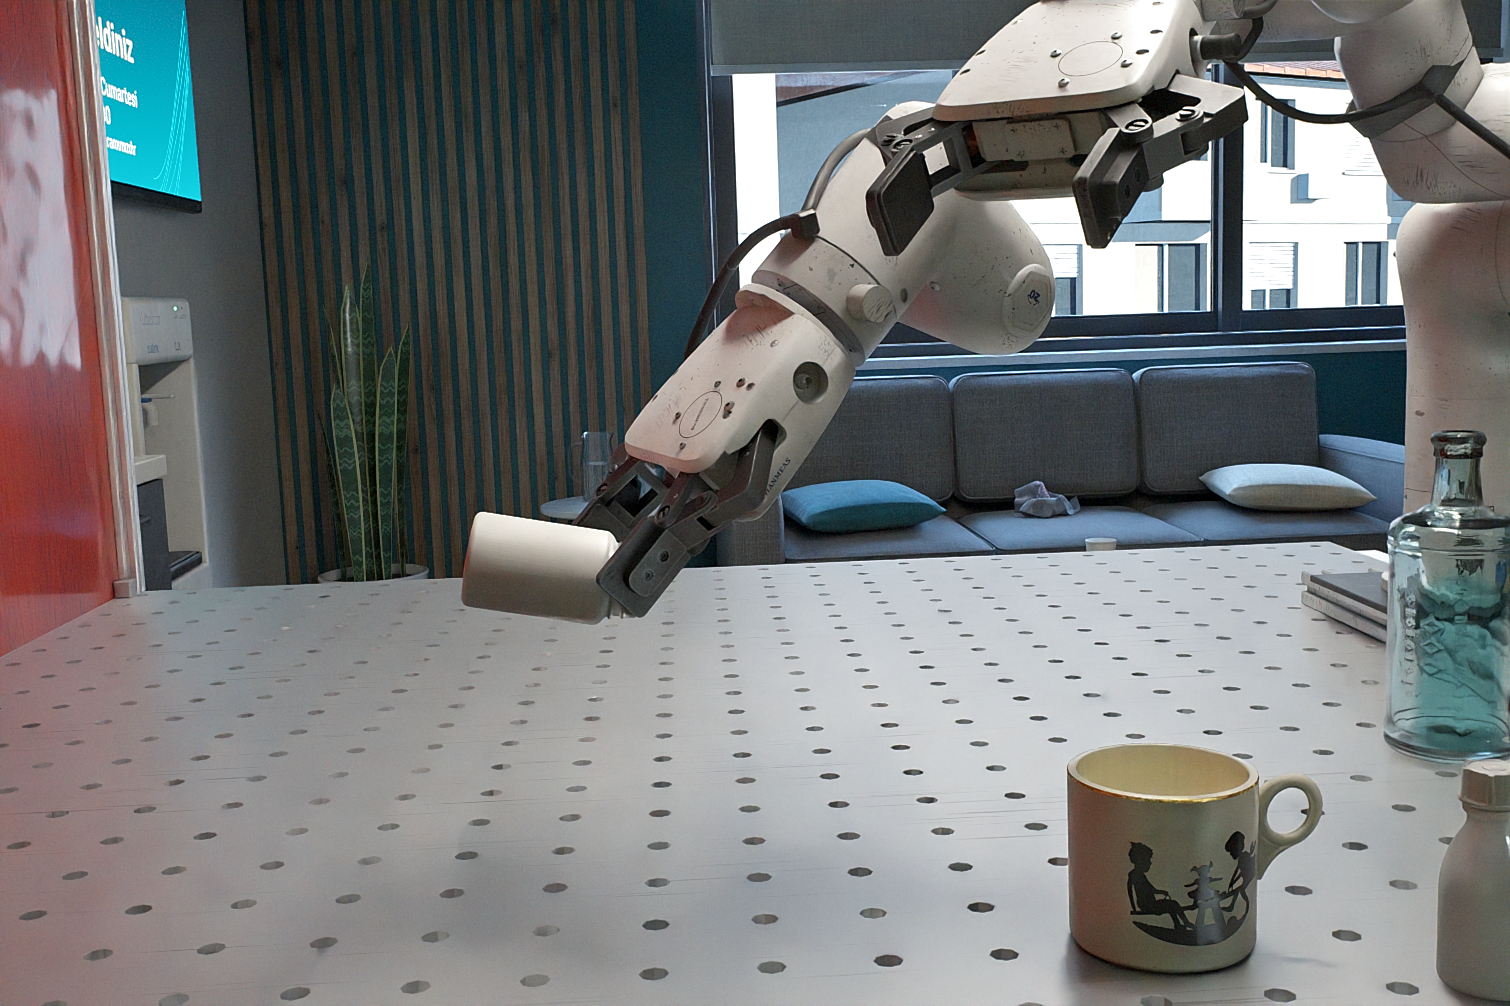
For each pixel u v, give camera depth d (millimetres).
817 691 1096
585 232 4658
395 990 632
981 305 826
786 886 731
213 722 1066
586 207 4648
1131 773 687
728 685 1122
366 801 881
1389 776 865
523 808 859
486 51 4568
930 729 990
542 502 4753
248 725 1055
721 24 4667
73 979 653
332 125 4562
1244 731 962
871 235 770
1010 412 4514
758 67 4685
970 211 796
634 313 4707
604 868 763
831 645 1241
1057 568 1556
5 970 665
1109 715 1017
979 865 750
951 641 1241
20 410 1361
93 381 1532
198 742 1016
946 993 613
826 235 771
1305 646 1183
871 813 831
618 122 4623
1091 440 4522
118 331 1552
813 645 1243
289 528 4705
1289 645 1188
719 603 1432
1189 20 656
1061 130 636
